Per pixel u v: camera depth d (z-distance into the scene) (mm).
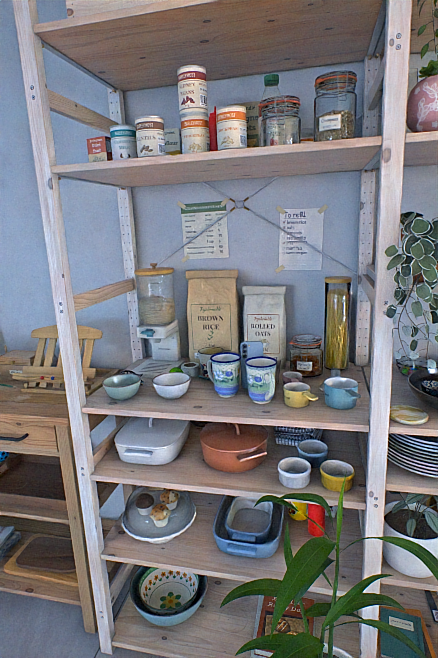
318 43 1164
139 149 1110
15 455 1795
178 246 1597
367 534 1131
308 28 1070
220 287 1488
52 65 1546
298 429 1405
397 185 918
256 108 1336
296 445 1404
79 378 1242
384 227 944
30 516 1484
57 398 1484
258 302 1479
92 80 1525
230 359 1309
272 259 1526
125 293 1694
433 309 927
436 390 1147
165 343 1587
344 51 1228
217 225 1541
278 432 1425
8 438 1368
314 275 1505
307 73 1360
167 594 1607
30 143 1637
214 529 1371
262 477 1250
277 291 1455
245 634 1456
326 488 1183
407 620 1444
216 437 1304
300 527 1450
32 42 1029
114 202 1614
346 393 1137
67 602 1542
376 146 925
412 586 1138
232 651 1401
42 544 1772
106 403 1273
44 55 1544
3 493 1543
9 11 1536
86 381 1460
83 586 1501
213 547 1379
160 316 1468
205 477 1264
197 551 1365
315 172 1373
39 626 1584
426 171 1347
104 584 1404
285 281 1534
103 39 1077
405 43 854
